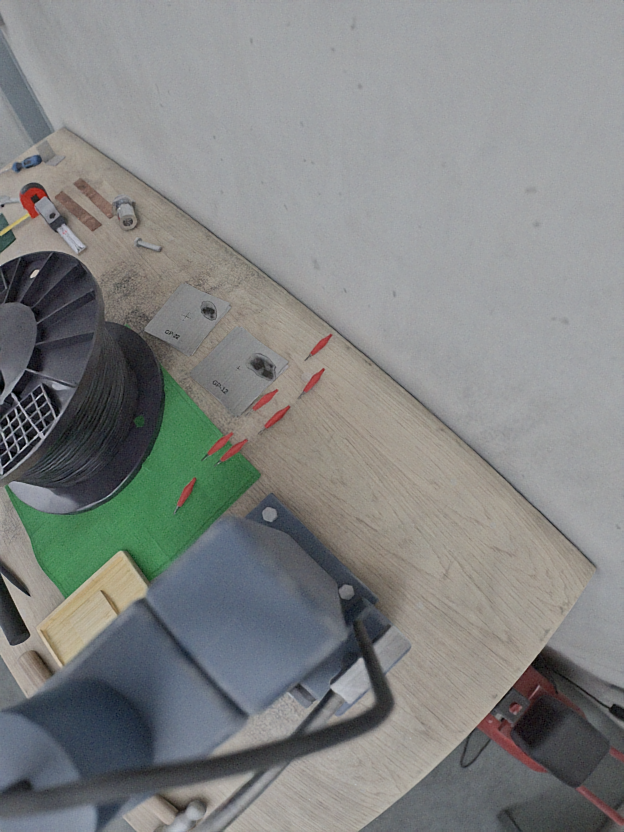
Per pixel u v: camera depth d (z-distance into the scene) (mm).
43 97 779
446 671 378
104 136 655
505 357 313
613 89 109
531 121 153
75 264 363
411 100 194
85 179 707
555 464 357
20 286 374
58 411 311
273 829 304
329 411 493
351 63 197
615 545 354
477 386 377
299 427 486
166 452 474
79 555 424
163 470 466
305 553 386
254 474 464
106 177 702
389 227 305
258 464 470
